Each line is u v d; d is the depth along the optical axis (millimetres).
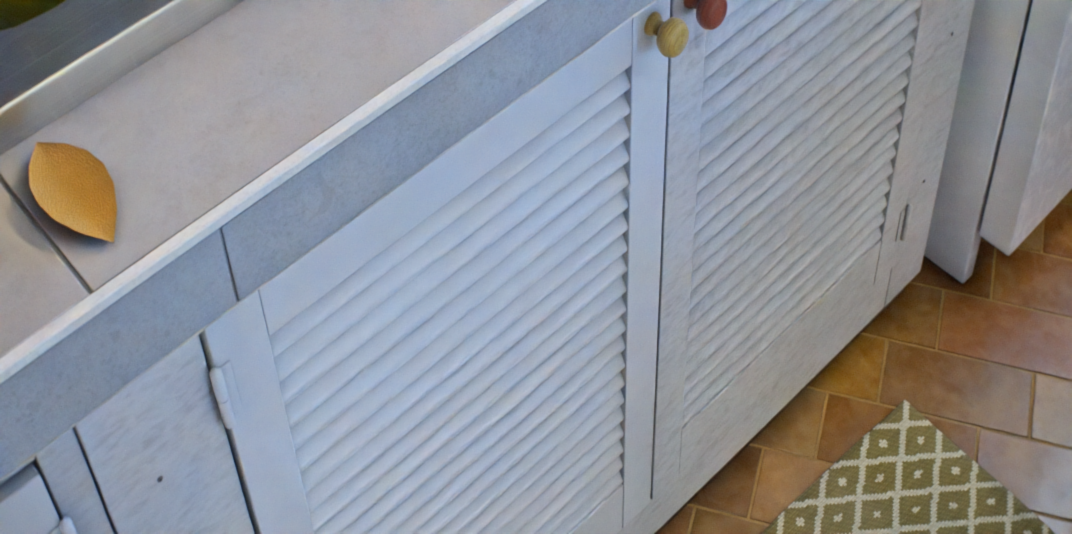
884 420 1921
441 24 972
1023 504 1826
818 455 1895
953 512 1824
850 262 1808
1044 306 2043
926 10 1611
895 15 1572
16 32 947
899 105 1686
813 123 1545
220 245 876
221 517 1115
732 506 1849
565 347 1387
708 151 1406
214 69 951
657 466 1662
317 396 1131
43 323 814
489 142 1131
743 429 1816
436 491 1329
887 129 1694
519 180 1197
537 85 1037
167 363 987
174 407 1014
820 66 1489
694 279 1513
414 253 1143
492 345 1290
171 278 858
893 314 2044
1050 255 2107
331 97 929
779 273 1661
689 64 1292
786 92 1463
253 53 960
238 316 1011
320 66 949
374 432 1210
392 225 1091
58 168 892
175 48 967
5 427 814
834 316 1847
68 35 942
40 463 947
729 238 1521
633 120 1268
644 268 1412
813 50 1463
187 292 874
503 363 1314
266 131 910
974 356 1990
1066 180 1999
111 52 933
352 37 967
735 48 1346
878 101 1643
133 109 929
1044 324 2022
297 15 984
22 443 830
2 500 925
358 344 1134
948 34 1702
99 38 929
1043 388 1949
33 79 905
